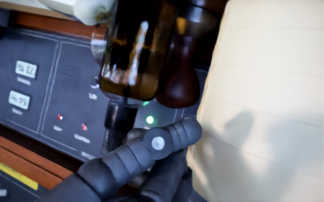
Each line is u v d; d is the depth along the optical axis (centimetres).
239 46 21.4
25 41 74.3
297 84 17.7
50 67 69.5
